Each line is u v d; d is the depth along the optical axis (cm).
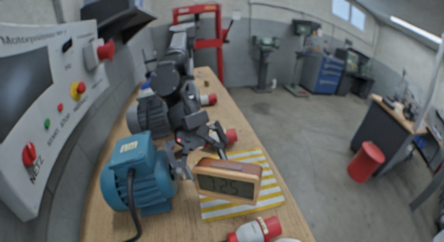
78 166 39.3
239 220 38.1
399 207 127.5
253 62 263.4
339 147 187.0
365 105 308.0
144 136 29.8
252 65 268.4
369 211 128.1
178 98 27.5
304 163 166.5
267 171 47.3
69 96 20.8
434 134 130.9
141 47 115.6
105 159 51.4
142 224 36.5
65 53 10.9
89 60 23.6
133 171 27.2
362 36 202.6
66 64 14.1
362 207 131.5
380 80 284.9
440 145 111.8
